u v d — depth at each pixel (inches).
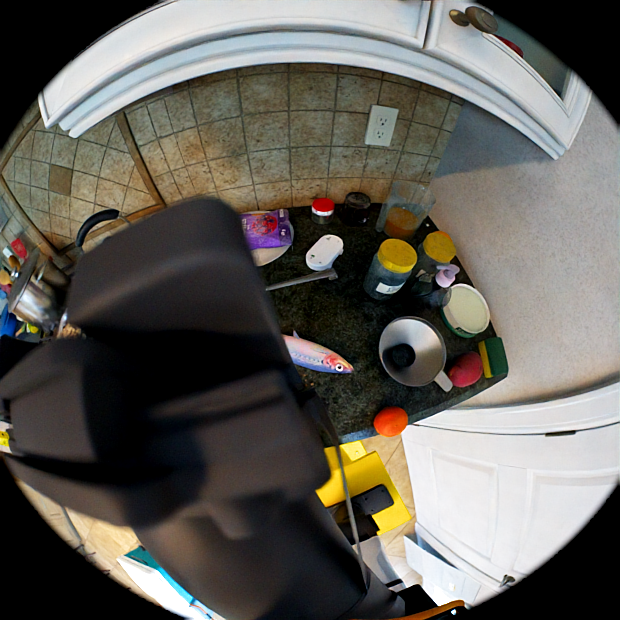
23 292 6.89
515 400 13.77
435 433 28.19
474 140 12.80
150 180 14.41
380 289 16.40
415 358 14.96
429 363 13.93
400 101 12.11
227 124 12.47
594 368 5.50
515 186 10.95
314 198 22.73
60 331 11.43
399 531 28.05
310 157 17.61
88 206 12.88
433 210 23.41
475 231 17.63
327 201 20.64
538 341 11.70
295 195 21.83
